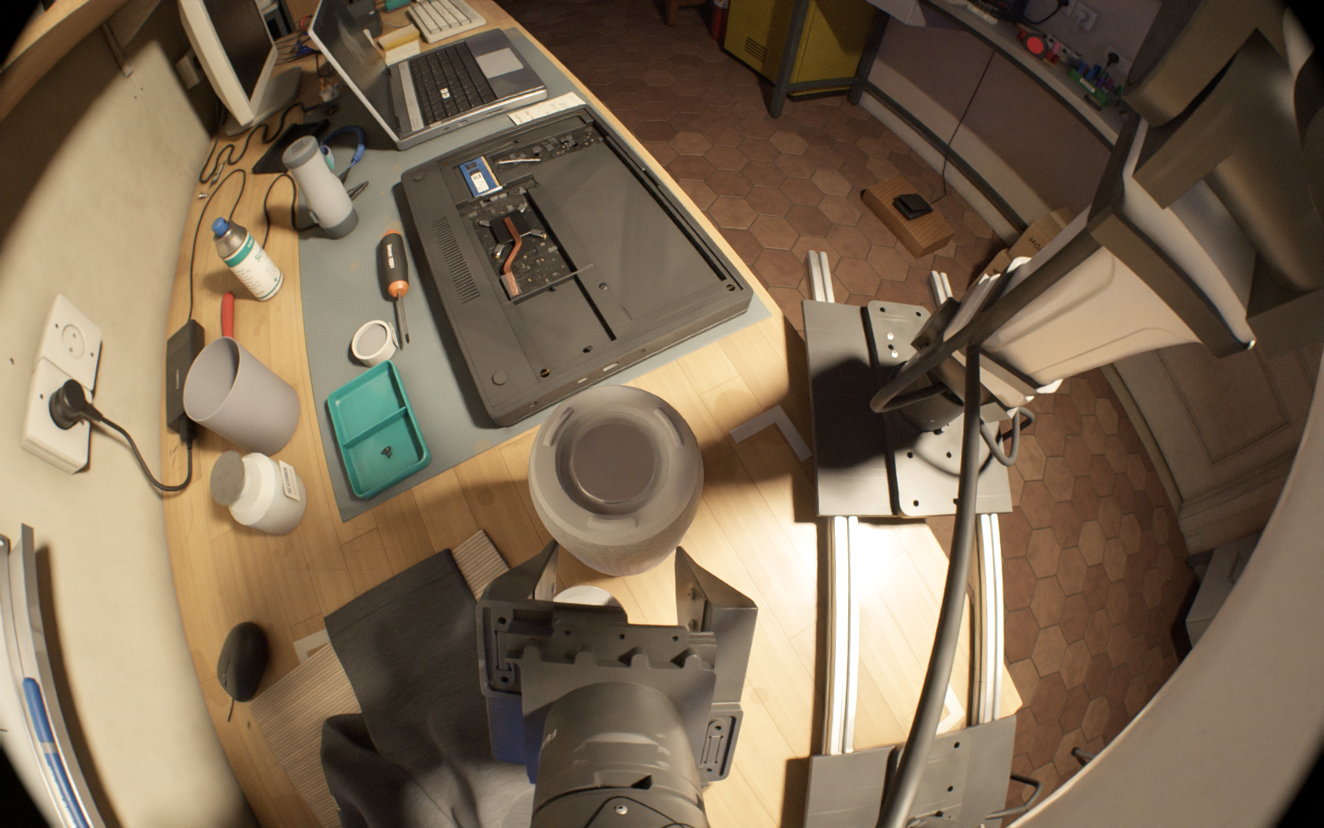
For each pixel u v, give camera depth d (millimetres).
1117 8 629
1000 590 331
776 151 1740
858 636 318
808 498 380
